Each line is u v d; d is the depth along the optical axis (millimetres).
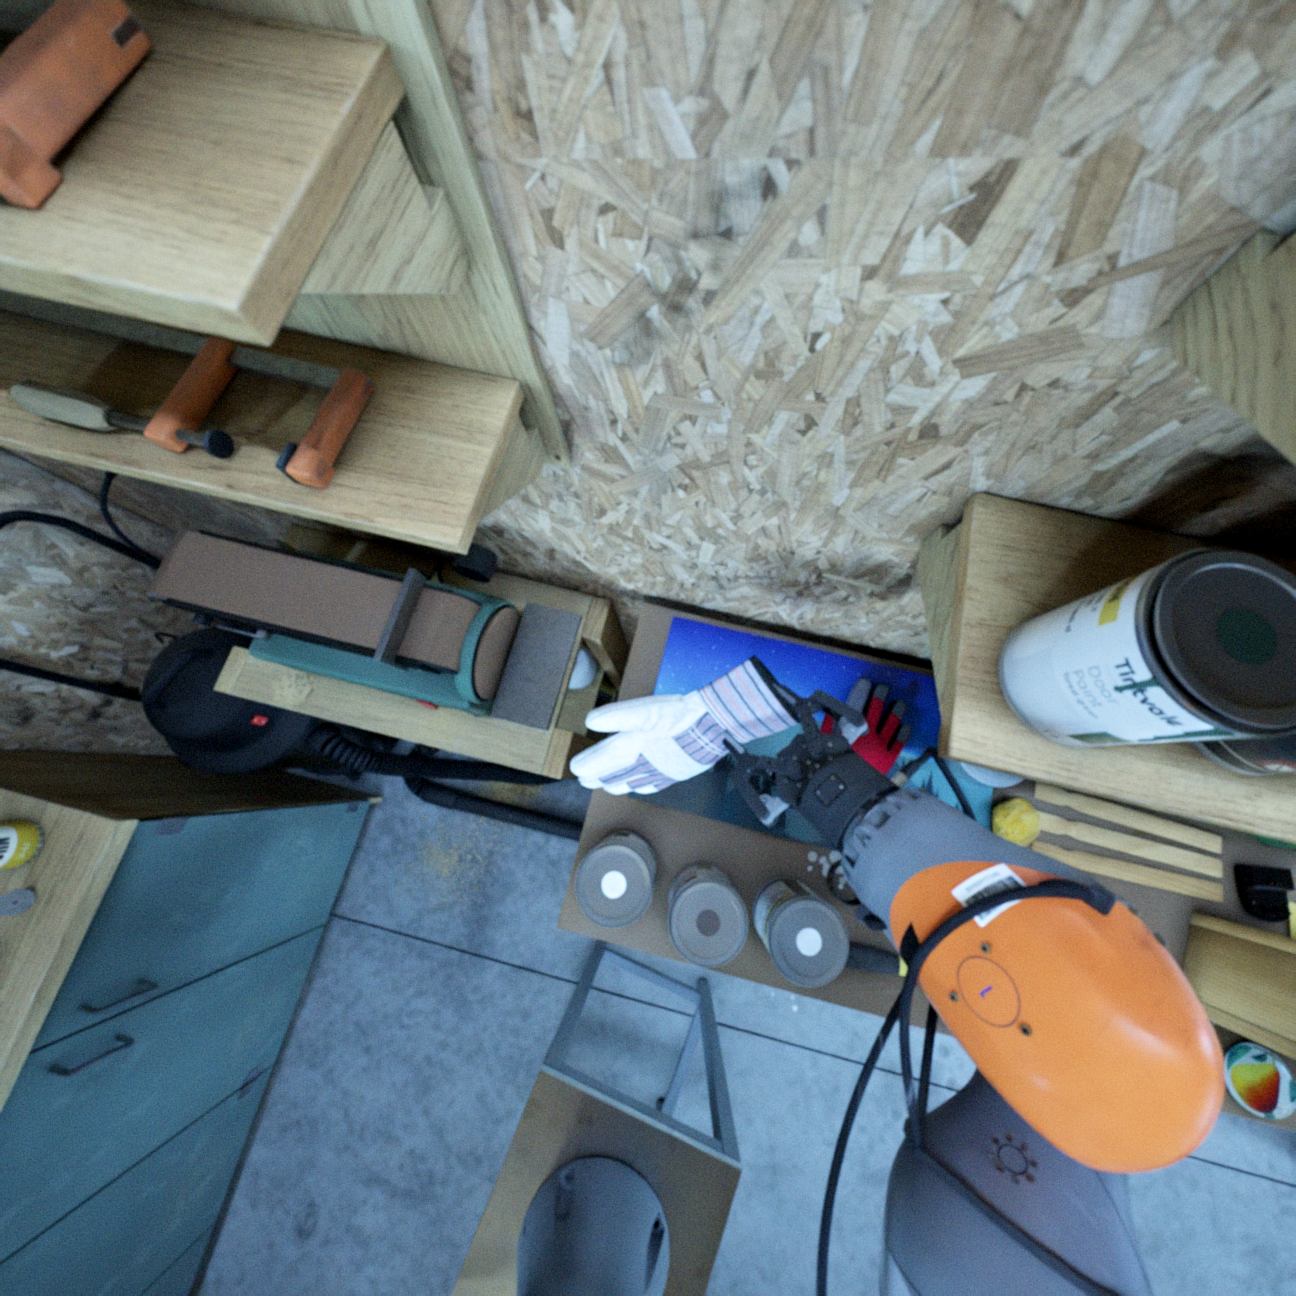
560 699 915
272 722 1182
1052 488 405
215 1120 1210
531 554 843
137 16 226
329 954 1528
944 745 382
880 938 747
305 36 223
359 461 398
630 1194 750
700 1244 764
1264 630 265
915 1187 302
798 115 224
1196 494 375
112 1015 904
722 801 791
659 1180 783
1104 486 389
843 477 455
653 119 238
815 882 766
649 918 753
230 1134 1271
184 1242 1201
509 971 1517
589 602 961
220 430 381
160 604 1356
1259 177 207
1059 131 209
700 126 236
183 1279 1226
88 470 999
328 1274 1340
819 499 496
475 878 1581
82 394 382
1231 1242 1358
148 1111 1022
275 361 406
